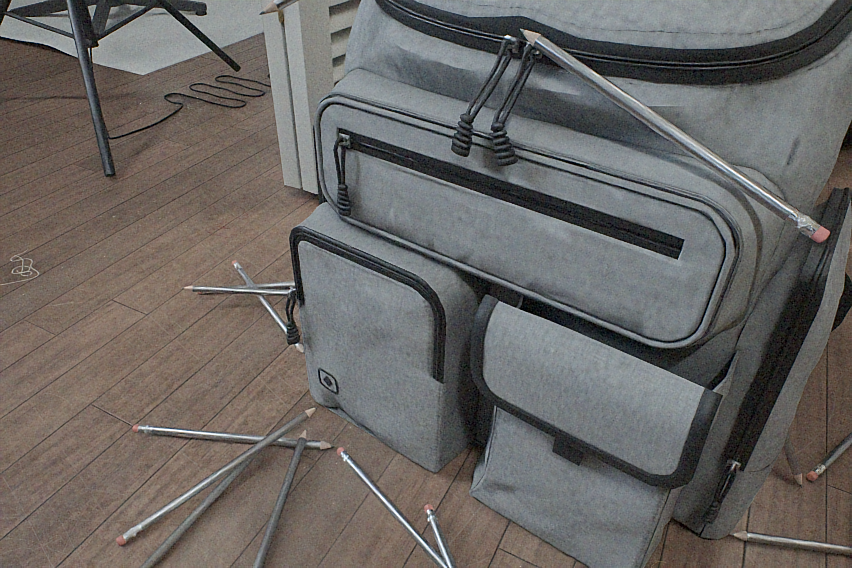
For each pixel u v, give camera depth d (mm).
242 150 1045
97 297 721
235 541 481
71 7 952
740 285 329
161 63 1402
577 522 443
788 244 352
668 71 315
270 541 473
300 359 644
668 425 344
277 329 682
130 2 1680
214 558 470
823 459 547
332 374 539
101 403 591
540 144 345
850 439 564
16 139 1063
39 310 700
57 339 662
